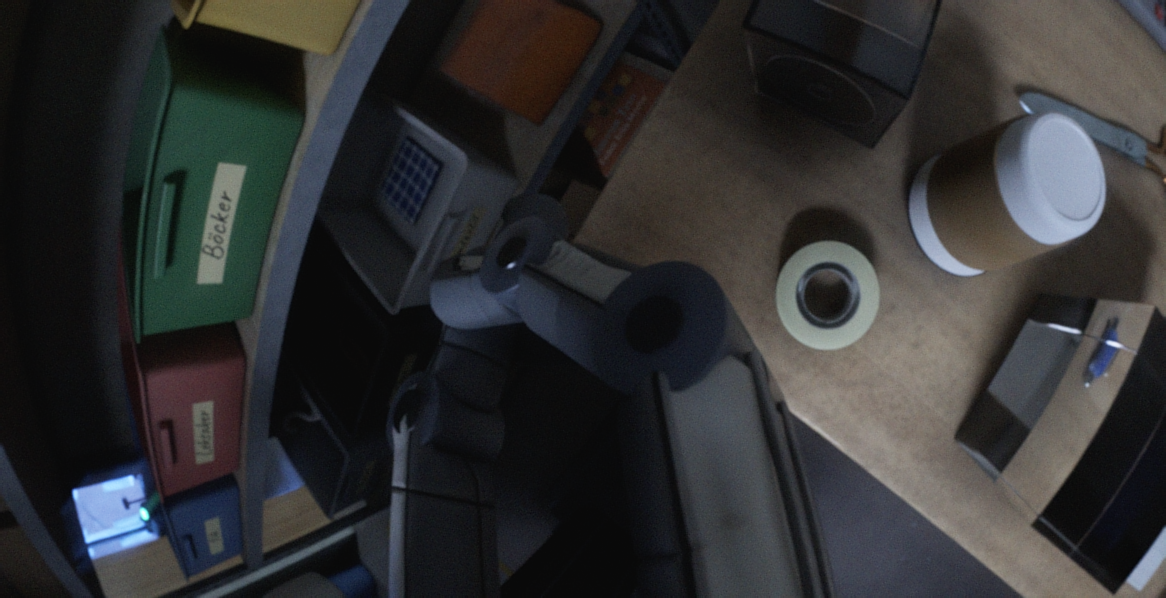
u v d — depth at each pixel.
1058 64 0.124
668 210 0.243
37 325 0.342
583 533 0.920
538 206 0.101
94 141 0.353
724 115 0.225
